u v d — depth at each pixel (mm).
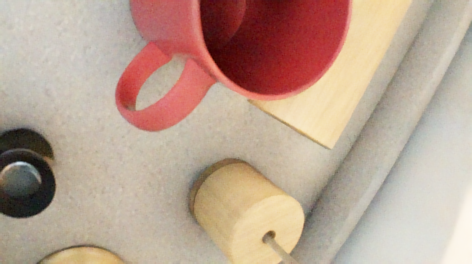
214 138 278
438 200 299
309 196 348
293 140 315
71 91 218
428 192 309
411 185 324
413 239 300
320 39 188
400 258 301
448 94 333
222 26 247
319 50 186
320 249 329
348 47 251
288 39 208
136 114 169
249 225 236
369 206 346
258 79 192
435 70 321
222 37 250
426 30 345
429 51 333
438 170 311
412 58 345
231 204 244
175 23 156
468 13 322
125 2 217
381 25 255
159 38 188
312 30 195
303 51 195
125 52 227
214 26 245
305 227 351
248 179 260
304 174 335
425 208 305
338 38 179
